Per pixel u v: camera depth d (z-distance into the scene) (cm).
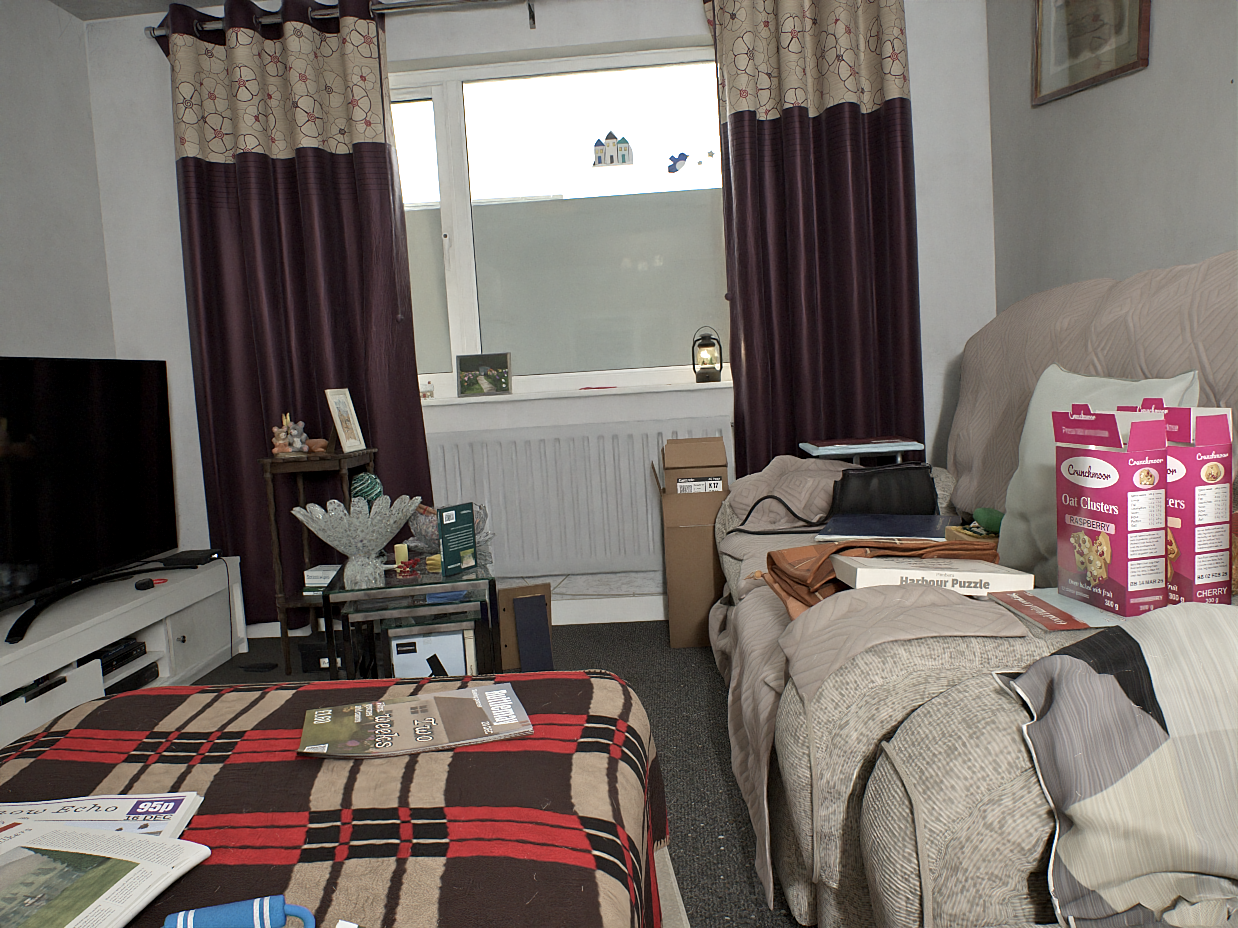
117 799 102.2
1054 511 161.9
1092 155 254.5
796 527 270.5
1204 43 197.9
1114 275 246.5
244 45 327.7
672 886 168.2
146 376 317.2
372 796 103.6
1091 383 165.6
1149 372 166.8
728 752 228.2
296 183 345.1
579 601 357.2
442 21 339.2
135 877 80.6
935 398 343.0
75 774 114.3
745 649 173.7
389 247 334.7
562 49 341.6
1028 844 81.2
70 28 338.8
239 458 354.1
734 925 156.0
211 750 120.0
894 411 329.2
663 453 325.2
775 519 275.3
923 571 132.4
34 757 120.5
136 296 356.5
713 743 234.4
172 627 300.1
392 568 271.3
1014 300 319.8
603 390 346.6
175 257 354.0
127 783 110.7
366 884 84.8
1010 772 84.5
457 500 346.8
